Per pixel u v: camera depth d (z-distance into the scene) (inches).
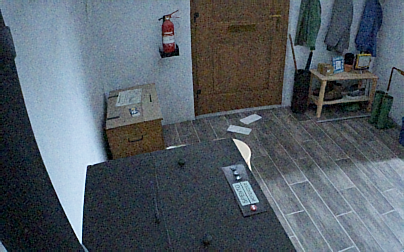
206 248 26.75
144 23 91.95
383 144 115.83
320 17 106.41
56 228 9.16
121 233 26.96
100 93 90.46
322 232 80.91
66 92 48.12
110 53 93.91
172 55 96.29
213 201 31.27
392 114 132.41
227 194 32.13
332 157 107.18
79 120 58.01
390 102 116.52
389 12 113.35
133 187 31.83
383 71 130.47
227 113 128.09
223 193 32.22
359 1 111.82
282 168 101.25
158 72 105.72
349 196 92.03
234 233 28.20
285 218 84.53
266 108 132.79
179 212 29.90
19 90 6.75
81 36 62.31
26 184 7.45
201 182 33.41
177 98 115.20
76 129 54.28
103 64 95.35
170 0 89.94
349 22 112.67
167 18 89.42
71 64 52.60
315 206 88.36
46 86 35.80
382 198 91.76
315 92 129.33
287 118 127.04
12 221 7.34
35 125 31.06
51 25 36.86
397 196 92.67
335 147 112.14
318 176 98.82
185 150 37.85
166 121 119.39
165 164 35.60
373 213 86.69
